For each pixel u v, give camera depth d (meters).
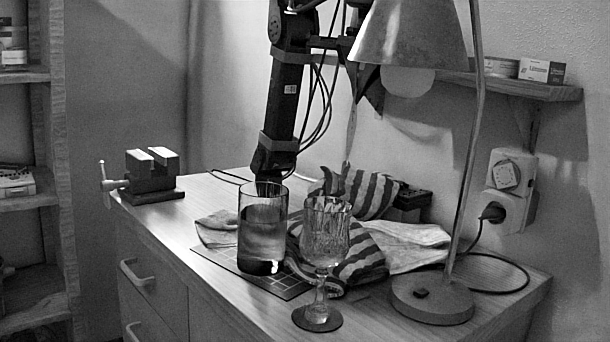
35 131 1.404
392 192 0.910
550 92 0.620
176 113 1.739
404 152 1.007
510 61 0.699
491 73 0.711
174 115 1.736
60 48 1.101
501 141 0.830
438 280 0.701
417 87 0.489
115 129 1.607
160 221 0.899
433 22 0.447
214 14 1.525
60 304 1.326
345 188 0.898
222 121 1.569
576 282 0.750
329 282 0.695
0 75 1.034
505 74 0.704
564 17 0.708
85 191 1.595
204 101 1.647
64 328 1.630
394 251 0.797
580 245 0.739
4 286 1.377
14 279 1.424
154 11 1.578
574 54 0.705
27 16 1.309
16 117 1.385
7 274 1.394
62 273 1.613
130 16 1.530
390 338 0.592
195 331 0.796
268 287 0.691
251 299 0.661
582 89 0.700
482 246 0.888
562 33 0.715
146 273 0.945
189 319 0.808
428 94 0.939
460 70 0.459
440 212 0.955
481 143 0.863
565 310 0.770
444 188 0.940
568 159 0.739
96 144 1.577
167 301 0.877
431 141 0.949
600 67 0.677
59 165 1.177
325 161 1.205
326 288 0.705
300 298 0.673
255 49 1.373
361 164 1.109
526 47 0.767
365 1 0.585
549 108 0.752
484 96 0.615
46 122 1.450
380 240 0.821
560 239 0.766
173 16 1.626
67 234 1.237
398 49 0.449
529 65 0.678
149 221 0.894
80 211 1.601
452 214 0.933
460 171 0.906
